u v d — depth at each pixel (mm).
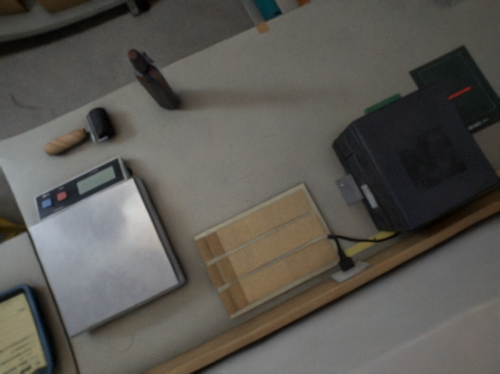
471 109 677
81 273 582
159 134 672
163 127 674
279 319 528
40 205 620
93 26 1650
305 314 569
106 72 1609
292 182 655
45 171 660
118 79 1602
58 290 577
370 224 641
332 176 657
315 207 639
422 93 532
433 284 421
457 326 315
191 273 627
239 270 617
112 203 603
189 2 1671
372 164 521
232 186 654
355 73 693
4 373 592
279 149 666
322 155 664
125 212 600
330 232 639
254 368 441
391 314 397
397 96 571
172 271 583
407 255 544
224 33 1641
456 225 551
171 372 514
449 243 553
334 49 702
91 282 580
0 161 663
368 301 480
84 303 574
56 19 1511
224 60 698
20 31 1498
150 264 585
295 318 528
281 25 711
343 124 675
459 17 713
